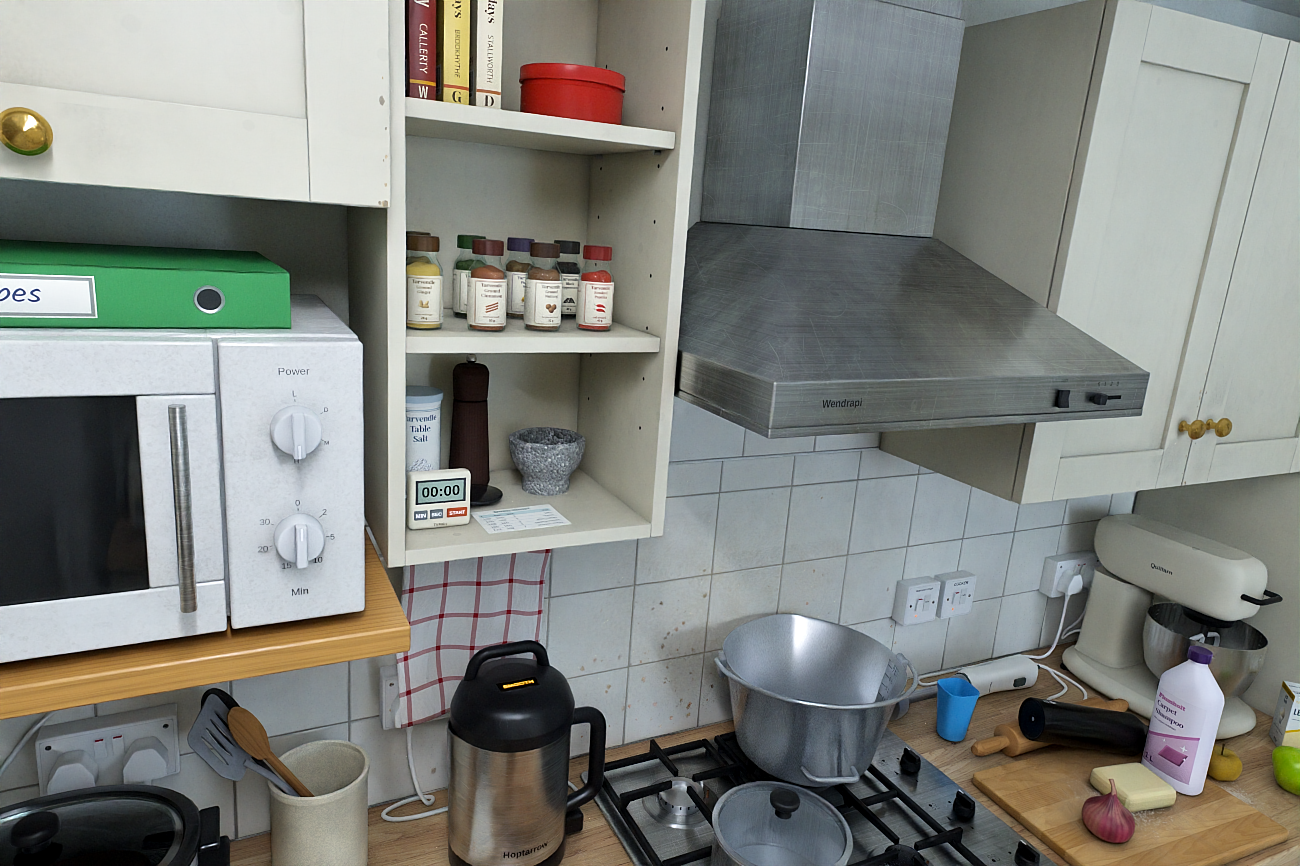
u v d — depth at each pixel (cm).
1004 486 134.0
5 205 93.4
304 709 121.5
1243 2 174.5
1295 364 157.4
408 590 118.6
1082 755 153.9
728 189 122.9
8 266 65.2
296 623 79.3
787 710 128.5
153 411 67.5
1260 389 154.4
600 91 95.0
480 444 113.6
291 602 76.1
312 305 93.1
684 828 129.2
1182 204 132.2
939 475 168.3
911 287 108.7
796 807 107.9
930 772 147.4
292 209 105.8
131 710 111.2
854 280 105.4
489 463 122.8
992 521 178.8
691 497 142.7
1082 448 136.2
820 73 106.8
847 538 161.3
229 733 106.0
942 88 115.9
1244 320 145.6
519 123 88.3
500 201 114.2
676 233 98.2
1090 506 192.6
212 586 72.8
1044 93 124.8
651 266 103.3
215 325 73.0
